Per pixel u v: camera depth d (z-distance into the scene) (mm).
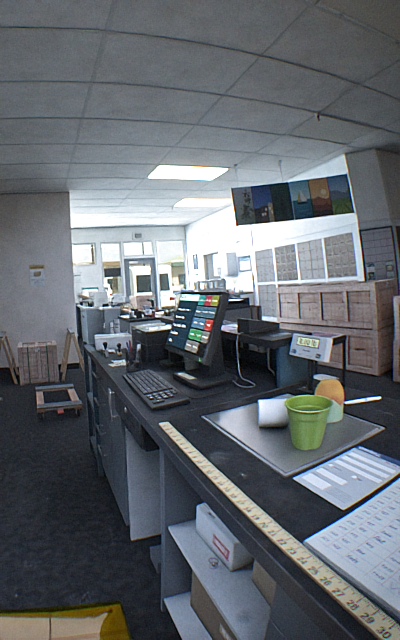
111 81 2503
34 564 1144
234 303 3571
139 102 2854
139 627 767
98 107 2913
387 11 1434
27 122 3093
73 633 502
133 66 2311
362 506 356
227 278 7528
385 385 2623
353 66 2100
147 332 1707
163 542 881
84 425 2919
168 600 816
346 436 609
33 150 3785
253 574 576
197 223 8987
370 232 3775
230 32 1900
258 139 3691
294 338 1045
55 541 1323
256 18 1740
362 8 1470
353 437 594
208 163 4529
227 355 1647
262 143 3810
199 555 718
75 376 4744
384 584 202
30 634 491
